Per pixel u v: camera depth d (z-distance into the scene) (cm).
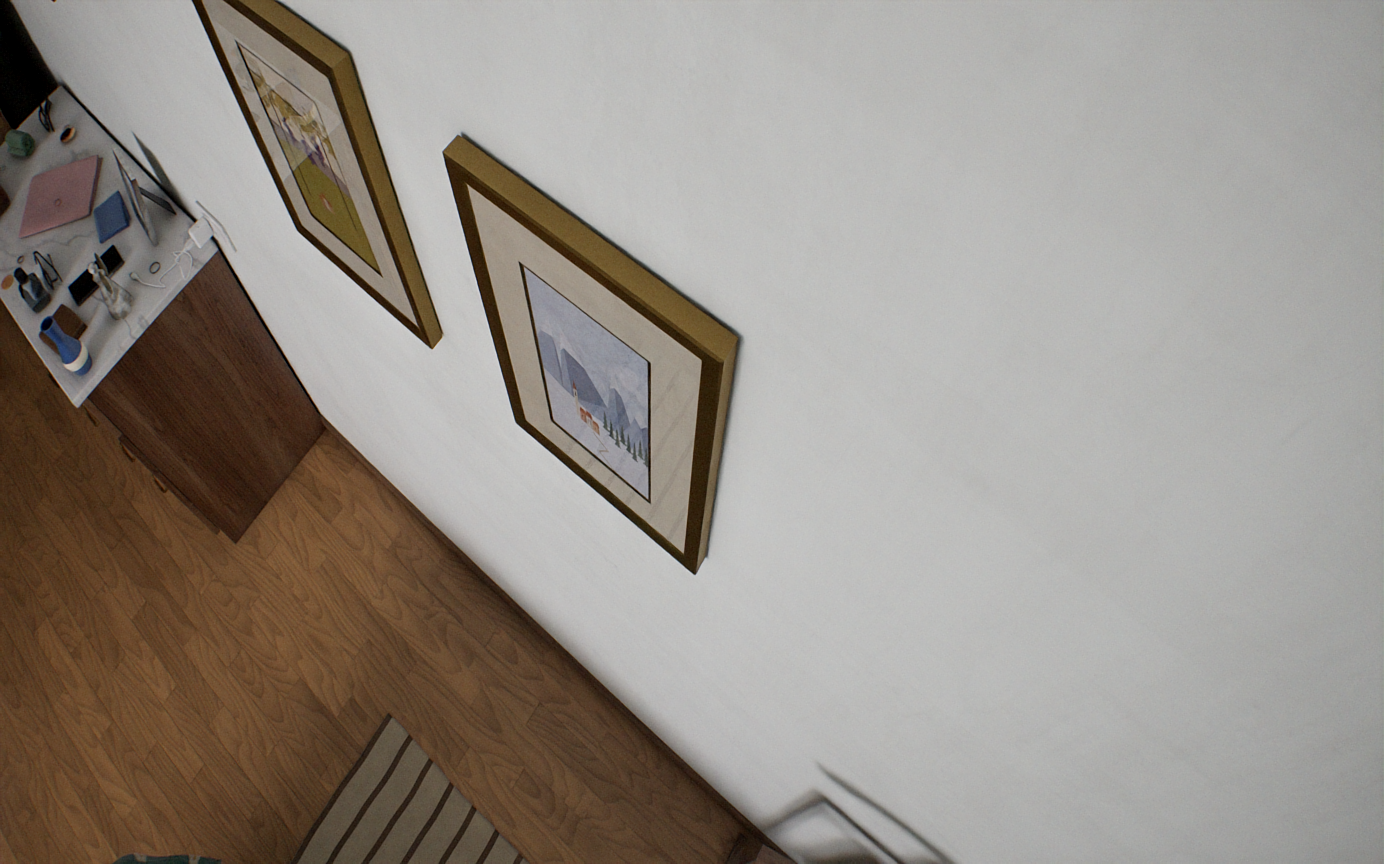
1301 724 43.6
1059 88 31.0
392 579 234.4
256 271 171.8
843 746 107.6
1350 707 39.7
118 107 167.3
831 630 83.8
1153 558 44.3
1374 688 37.4
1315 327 29.1
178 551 234.5
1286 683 42.5
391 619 229.1
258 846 200.0
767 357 58.3
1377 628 35.1
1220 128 27.4
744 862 200.9
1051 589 53.1
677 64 45.0
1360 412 29.6
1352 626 36.4
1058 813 75.6
